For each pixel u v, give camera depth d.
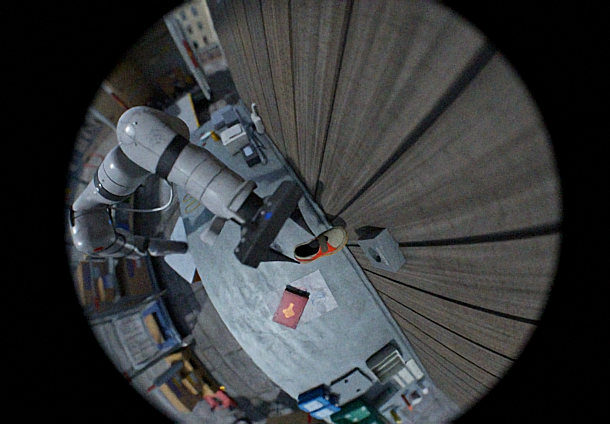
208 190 0.125
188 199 0.548
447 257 0.104
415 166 0.099
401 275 0.223
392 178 0.136
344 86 0.105
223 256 0.493
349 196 0.262
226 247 0.506
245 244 0.126
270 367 0.358
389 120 0.094
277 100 0.264
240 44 0.181
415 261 0.165
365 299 0.482
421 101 0.058
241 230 0.179
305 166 0.398
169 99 1.358
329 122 0.178
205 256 0.483
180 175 0.101
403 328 0.362
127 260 0.626
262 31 0.102
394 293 0.297
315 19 0.052
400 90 0.065
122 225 0.769
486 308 0.057
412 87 0.056
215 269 0.473
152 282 0.832
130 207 0.964
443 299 0.126
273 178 0.609
